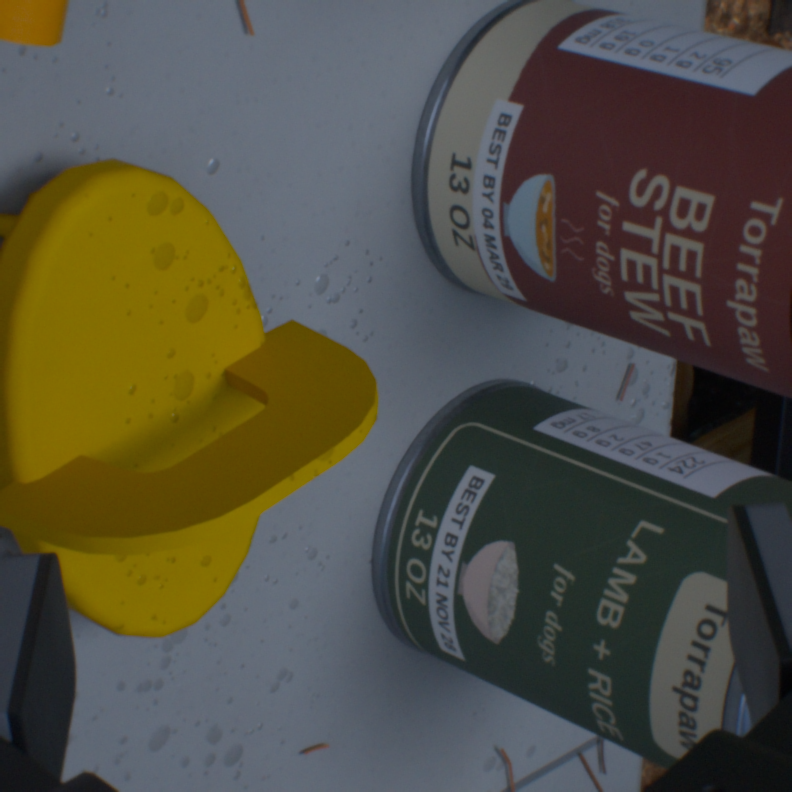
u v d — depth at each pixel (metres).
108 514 0.422
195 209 0.446
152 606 0.470
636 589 0.510
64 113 0.447
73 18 0.442
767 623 0.259
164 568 0.469
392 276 0.535
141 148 0.465
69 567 0.449
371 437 0.547
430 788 0.610
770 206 0.465
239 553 0.485
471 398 0.566
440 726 0.605
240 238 0.494
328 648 0.559
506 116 0.511
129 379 0.445
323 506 0.542
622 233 0.490
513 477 0.540
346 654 0.565
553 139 0.502
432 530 0.548
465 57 0.525
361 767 0.584
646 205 0.485
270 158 0.493
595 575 0.517
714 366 0.500
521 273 0.520
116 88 0.455
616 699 0.517
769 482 0.524
